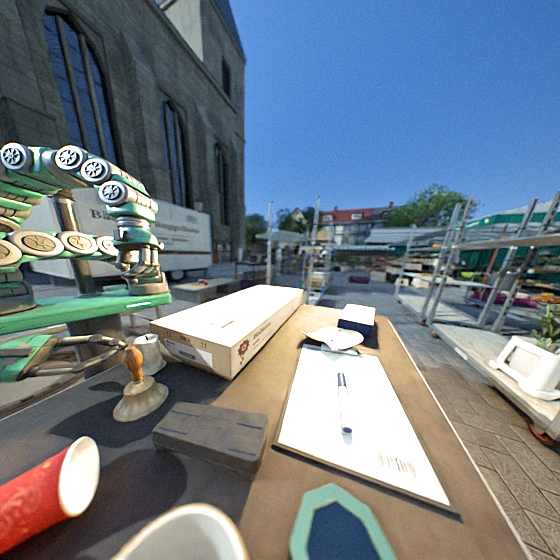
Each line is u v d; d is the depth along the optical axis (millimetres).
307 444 248
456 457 241
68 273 2817
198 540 132
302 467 224
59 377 1126
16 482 167
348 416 281
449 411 961
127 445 243
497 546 167
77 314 623
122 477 209
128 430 263
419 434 270
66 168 359
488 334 1624
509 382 993
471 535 173
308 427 273
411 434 267
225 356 346
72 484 198
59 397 317
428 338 1827
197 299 2807
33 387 1039
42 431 258
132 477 209
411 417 299
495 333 1651
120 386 347
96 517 177
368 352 497
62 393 326
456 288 5007
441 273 5174
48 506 156
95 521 175
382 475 216
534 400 870
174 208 4173
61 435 253
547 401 866
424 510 189
